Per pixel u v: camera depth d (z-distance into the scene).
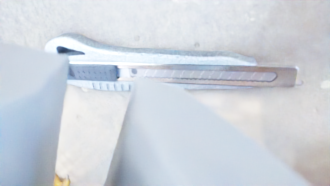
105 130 0.158
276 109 0.119
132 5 0.110
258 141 0.132
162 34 0.114
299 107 0.116
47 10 0.122
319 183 0.136
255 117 0.124
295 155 0.131
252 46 0.106
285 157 0.133
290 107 0.117
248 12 0.099
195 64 0.107
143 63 0.113
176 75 0.113
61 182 0.200
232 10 0.101
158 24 0.112
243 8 0.099
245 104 0.122
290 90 0.112
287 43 0.102
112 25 0.117
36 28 0.129
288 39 0.101
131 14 0.112
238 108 0.124
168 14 0.108
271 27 0.100
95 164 0.180
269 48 0.105
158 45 0.117
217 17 0.103
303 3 0.093
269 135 0.128
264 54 0.107
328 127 0.117
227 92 0.121
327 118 0.115
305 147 0.127
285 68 0.098
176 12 0.107
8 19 0.131
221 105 0.126
